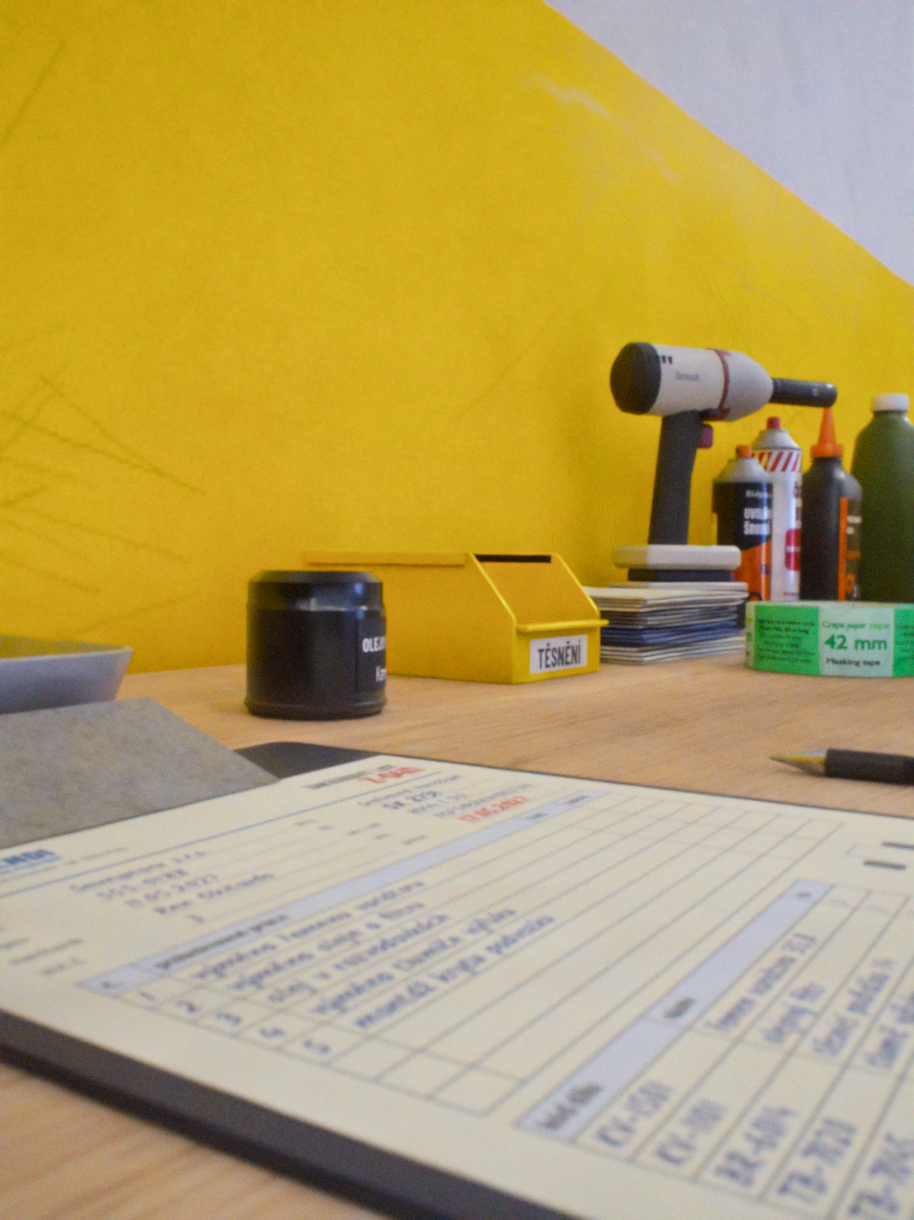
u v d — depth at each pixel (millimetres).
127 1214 121
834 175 1714
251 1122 136
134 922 209
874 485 1458
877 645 694
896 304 2008
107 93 661
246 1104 141
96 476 666
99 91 656
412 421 905
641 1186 122
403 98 881
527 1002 174
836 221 1727
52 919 210
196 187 718
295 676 488
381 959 192
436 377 928
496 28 979
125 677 655
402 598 681
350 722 488
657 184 1236
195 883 235
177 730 353
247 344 759
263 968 187
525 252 1029
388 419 881
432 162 913
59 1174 129
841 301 1758
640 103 1198
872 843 272
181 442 717
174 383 711
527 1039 160
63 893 226
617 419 1181
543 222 1051
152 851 260
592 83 1115
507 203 1002
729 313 1407
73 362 650
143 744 335
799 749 428
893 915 217
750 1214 117
